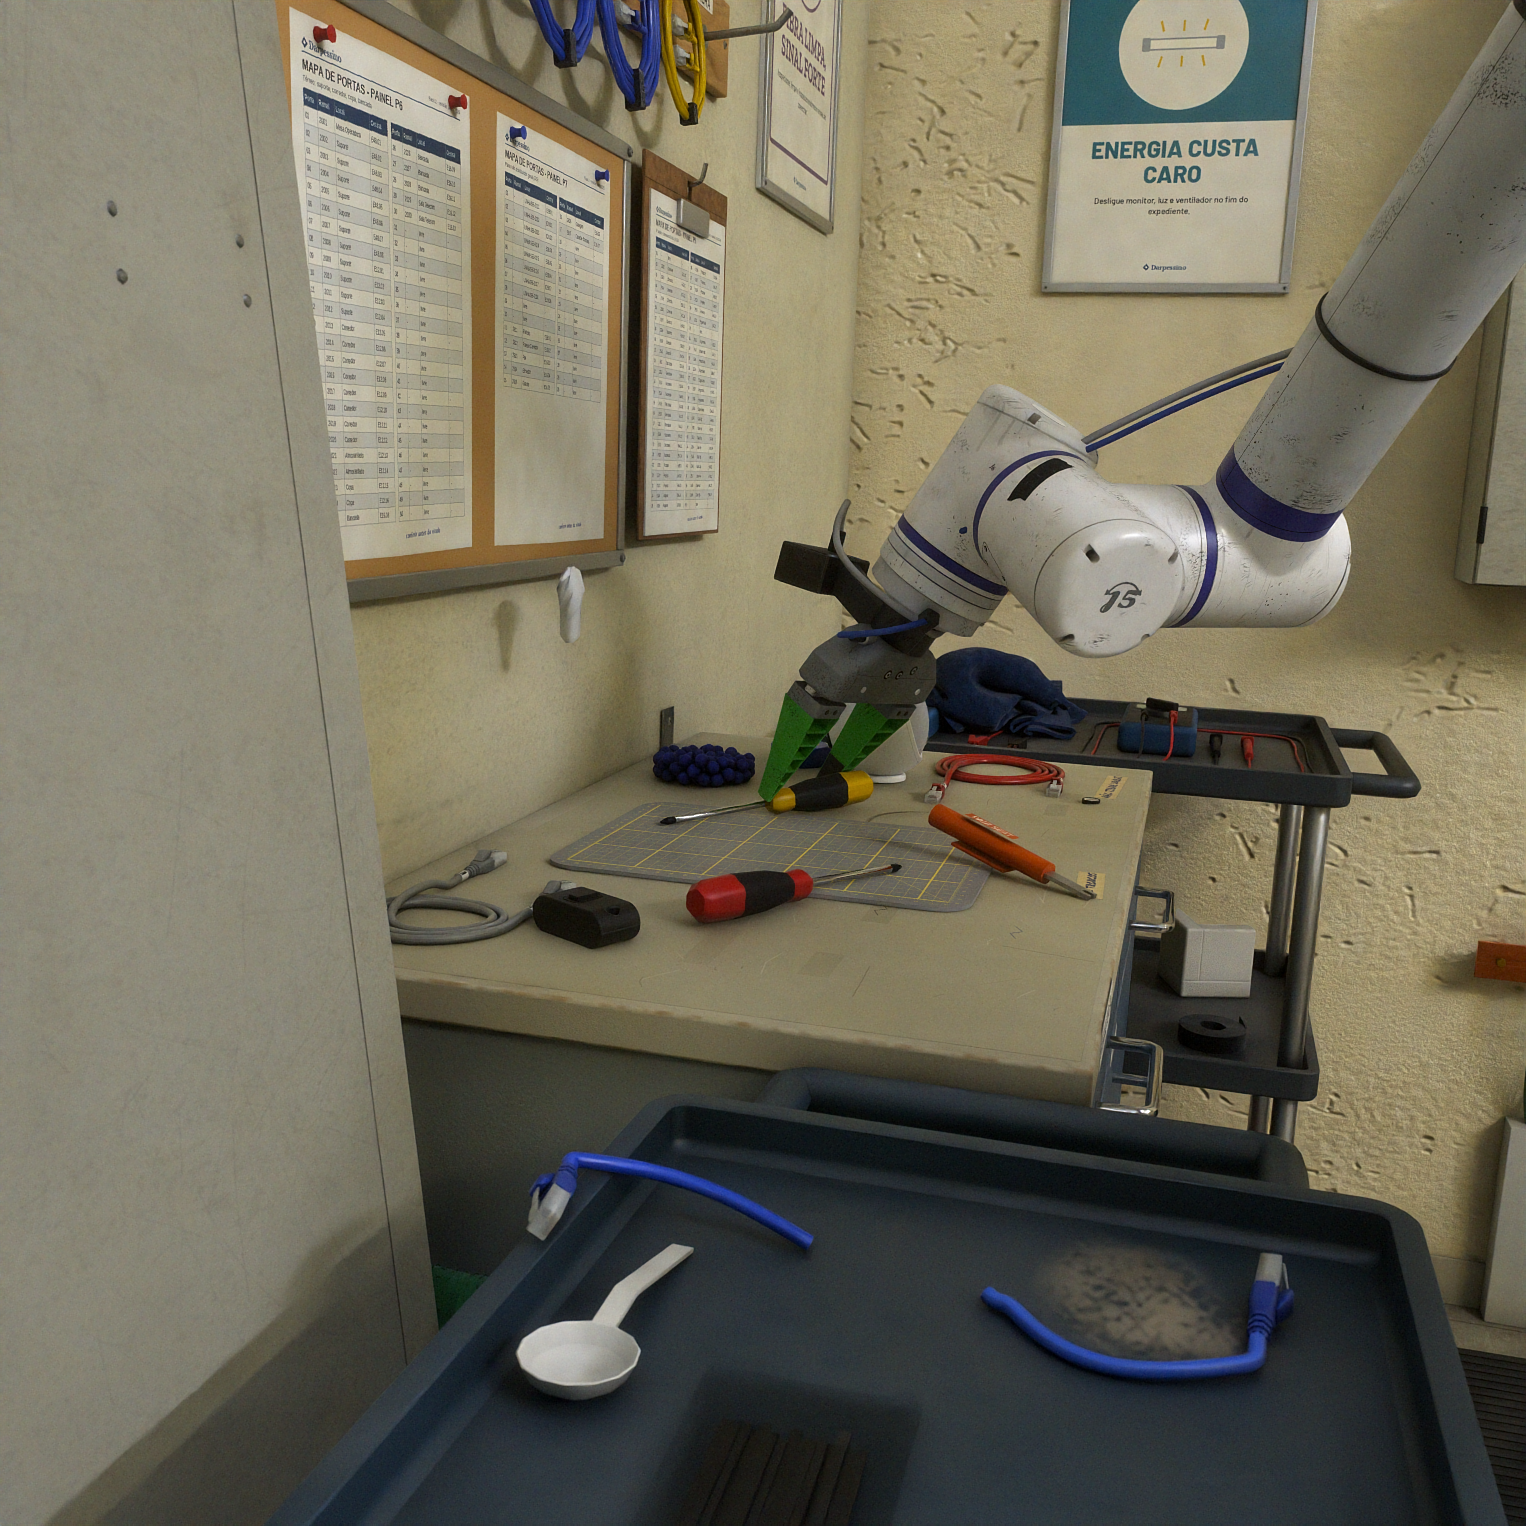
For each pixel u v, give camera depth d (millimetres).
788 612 1932
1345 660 2038
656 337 1339
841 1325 555
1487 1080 2081
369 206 893
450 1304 772
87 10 545
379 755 982
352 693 698
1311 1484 476
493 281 1052
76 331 535
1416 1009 2091
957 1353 540
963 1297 577
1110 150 2004
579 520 1233
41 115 522
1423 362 902
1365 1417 512
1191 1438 497
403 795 1017
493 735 1141
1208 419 2034
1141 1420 506
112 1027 541
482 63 1005
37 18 522
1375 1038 2114
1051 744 1789
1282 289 1972
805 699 1144
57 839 518
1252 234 1973
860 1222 632
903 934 929
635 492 1379
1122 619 1001
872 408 2157
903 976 851
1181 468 2054
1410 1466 487
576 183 1170
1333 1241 619
